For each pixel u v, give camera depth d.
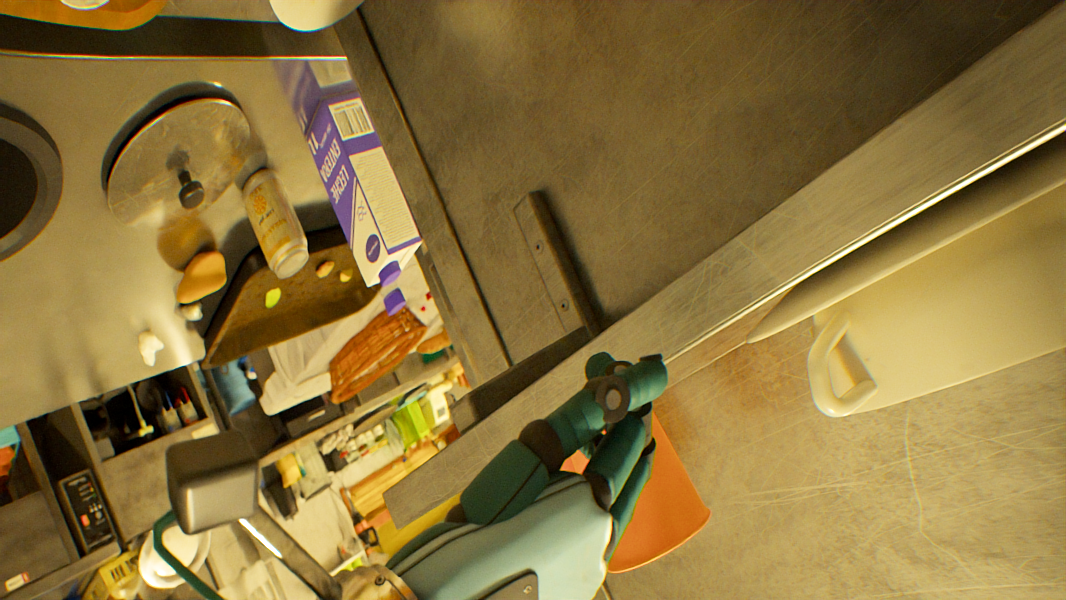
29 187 0.695
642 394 0.231
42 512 2.708
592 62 0.550
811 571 0.538
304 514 4.360
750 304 0.297
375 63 0.710
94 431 3.388
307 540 4.317
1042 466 0.451
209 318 1.233
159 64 0.642
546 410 0.394
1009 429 0.452
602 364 0.268
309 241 1.173
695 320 0.317
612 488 0.230
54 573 2.654
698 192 0.519
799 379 0.505
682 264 0.543
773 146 0.479
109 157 0.711
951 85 0.249
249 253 1.102
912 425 0.472
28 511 2.678
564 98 0.576
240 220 0.992
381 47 0.706
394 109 0.709
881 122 0.446
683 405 0.575
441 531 0.229
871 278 0.301
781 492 0.536
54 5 0.485
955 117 0.250
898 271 0.321
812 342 0.493
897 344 0.322
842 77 0.451
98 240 0.827
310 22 0.618
